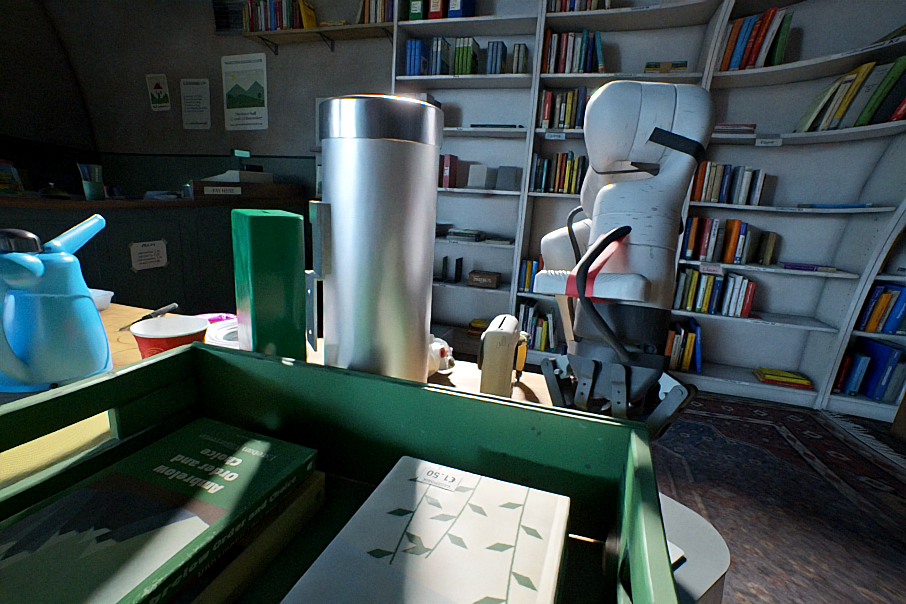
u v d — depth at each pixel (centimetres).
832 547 140.7
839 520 152.2
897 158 214.3
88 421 48.6
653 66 223.5
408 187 37.5
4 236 52.6
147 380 38.1
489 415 34.8
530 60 257.8
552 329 265.7
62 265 55.6
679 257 237.7
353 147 36.1
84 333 57.8
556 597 22.7
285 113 348.9
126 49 379.7
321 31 304.4
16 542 25.4
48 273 54.7
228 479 30.1
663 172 36.8
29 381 55.1
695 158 35.5
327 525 34.8
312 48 329.8
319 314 357.7
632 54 241.4
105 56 387.6
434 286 309.4
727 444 191.7
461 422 35.7
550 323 265.2
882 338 238.8
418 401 36.5
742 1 210.3
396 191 37.1
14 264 51.9
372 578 21.9
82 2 380.0
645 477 25.7
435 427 36.6
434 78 251.5
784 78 216.8
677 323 262.1
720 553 93.1
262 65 345.2
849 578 132.0
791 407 231.5
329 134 36.8
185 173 392.0
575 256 64.2
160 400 39.6
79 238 59.8
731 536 138.0
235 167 374.5
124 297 229.1
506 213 282.8
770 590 122.4
